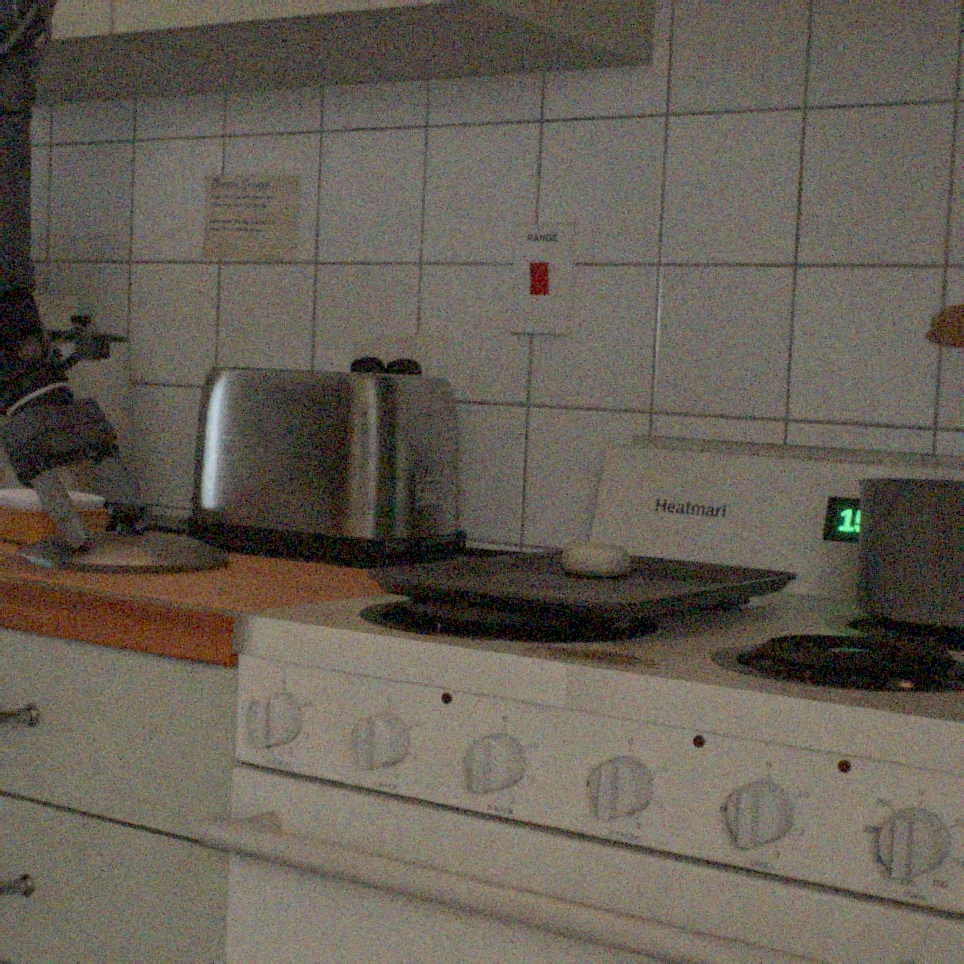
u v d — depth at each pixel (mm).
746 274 1778
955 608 1352
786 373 1758
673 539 1740
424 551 1828
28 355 1636
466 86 1959
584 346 1886
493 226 1946
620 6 1771
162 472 2237
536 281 1902
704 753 1140
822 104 1727
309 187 2088
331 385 1761
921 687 1153
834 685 1145
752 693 1115
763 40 1759
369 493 1747
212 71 2003
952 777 1049
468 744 1243
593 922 1117
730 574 1599
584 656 1218
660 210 1830
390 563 1807
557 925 1131
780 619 1471
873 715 1071
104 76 2074
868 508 1415
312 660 1314
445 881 1182
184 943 1433
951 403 1666
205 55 1901
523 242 1914
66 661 1499
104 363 2001
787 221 1752
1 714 1504
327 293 2079
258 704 1307
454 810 1262
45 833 1520
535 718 1211
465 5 1589
